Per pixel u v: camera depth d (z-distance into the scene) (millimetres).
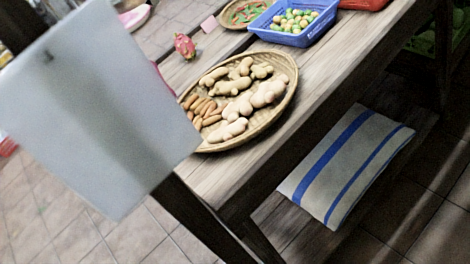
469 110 1530
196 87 1097
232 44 1382
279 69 992
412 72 1499
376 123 1484
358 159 1402
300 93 877
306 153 854
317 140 862
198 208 721
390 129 1444
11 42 397
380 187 1423
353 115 1558
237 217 787
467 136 1456
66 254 1926
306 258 1358
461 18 1437
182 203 688
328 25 1020
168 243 1725
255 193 792
